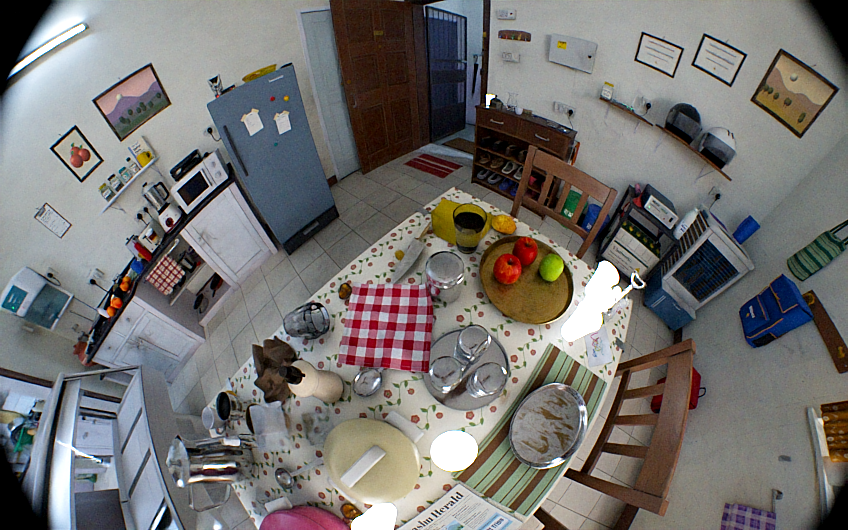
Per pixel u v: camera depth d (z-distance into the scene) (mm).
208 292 1333
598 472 593
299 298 1391
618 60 557
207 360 1016
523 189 908
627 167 1066
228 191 1004
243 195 1192
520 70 1139
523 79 1192
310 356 431
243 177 924
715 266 559
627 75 589
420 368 411
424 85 1994
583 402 322
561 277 531
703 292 687
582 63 730
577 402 335
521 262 540
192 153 656
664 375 825
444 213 684
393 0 881
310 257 1611
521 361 416
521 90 1288
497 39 1005
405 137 2355
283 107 859
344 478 187
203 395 830
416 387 398
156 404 364
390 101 1855
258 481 215
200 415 722
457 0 1375
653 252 999
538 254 579
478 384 339
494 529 188
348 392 388
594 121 1045
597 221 721
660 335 1019
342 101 1657
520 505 219
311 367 304
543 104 1259
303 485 240
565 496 557
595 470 608
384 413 365
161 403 405
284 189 1246
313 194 1482
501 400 372
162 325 689
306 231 1611
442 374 351
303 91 1259
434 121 2516
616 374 507
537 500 218
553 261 483
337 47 1031
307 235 1674
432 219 662
